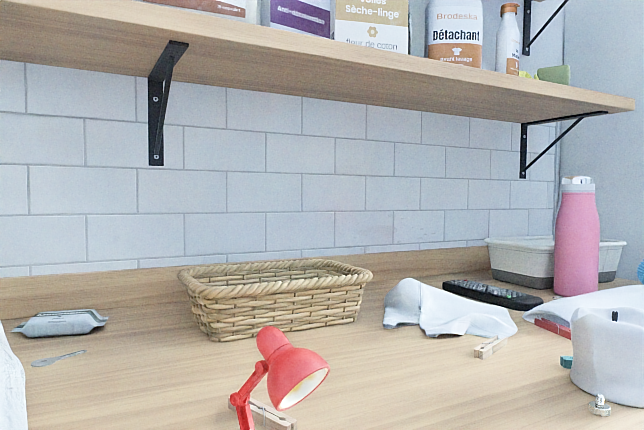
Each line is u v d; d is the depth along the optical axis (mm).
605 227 1141
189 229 779
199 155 781
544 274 872
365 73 700
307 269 749
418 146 1010
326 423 360
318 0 764
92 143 702
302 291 585
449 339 573
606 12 1131
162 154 749
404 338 575
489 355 513
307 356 260
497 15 1114
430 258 1021
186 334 585
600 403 379
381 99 889
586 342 416
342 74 707
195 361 491
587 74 1175
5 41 566
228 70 689
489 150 1118
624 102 964
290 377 250
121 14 496
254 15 602
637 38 1069
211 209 795
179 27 525
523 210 1188
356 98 881
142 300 732
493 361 498
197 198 782
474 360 501
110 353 514
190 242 780
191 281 567
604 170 1141
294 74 709
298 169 872
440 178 1047
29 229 668
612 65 1120
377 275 953
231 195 811
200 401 397
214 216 798
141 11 505
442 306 668
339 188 918
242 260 827
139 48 588
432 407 389
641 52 1062
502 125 1136
